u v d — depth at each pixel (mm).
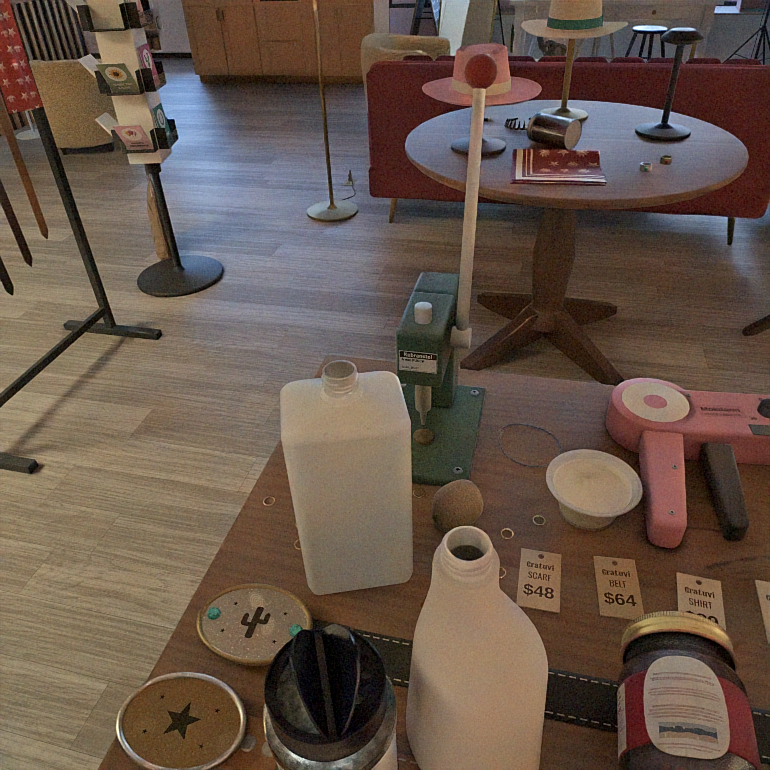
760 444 628
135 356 2489
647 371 2283
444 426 695
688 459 656
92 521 1812
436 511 571
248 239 3341
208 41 6246
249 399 2241
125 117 2521
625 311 2619
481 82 516
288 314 2702
